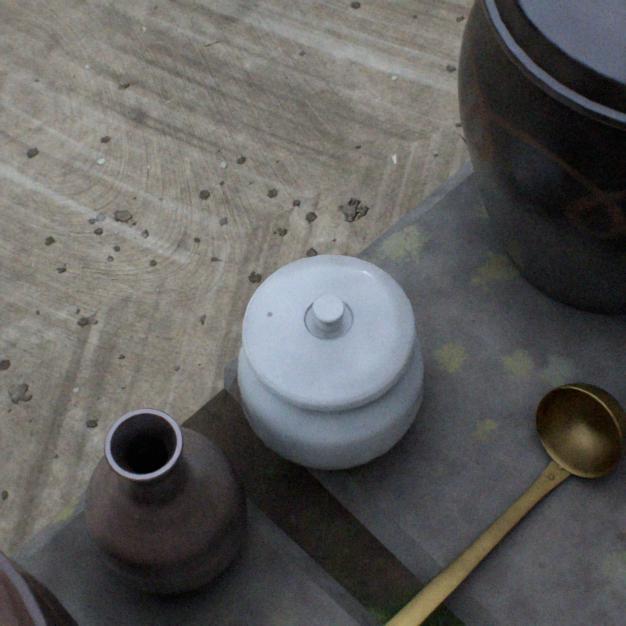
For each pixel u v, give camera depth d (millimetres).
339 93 1036
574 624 672
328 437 650
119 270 948
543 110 613
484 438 733
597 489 713
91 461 863
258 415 664
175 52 1067
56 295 937
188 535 625
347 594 695
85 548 703
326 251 952
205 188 987
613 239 642
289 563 695
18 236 967
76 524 711
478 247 805
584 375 753
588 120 598
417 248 806
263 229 964
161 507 617
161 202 981
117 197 985
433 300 785
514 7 598
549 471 716
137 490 609
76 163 1005
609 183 613
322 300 634
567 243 668
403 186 983
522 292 786
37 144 1016
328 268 662
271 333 641
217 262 949
